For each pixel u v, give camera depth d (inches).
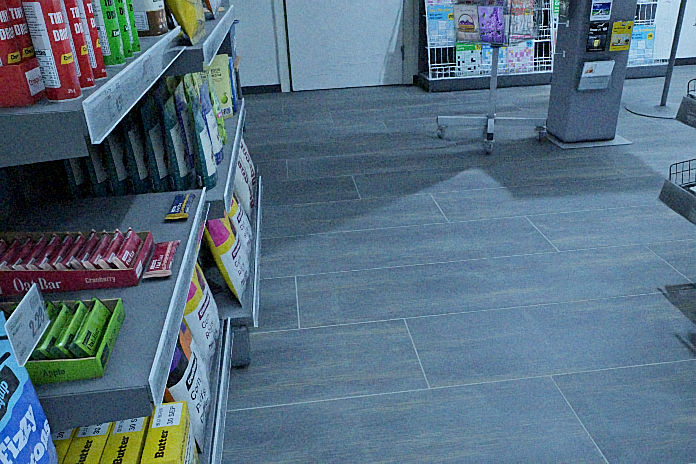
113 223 45.28
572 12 111.73
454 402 53.86
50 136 22.30
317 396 55.36
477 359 59.28
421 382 56.52
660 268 73.91
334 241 84.60
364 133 133.26
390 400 54.45
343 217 92.03
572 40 112.66
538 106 148.35
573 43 112.38
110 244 38.36
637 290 69.55
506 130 130.68
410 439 50.04
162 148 53.30
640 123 131.20
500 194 97.73
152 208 47.66
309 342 63.05
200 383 42.53
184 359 41.02
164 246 39.89
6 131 22.03
